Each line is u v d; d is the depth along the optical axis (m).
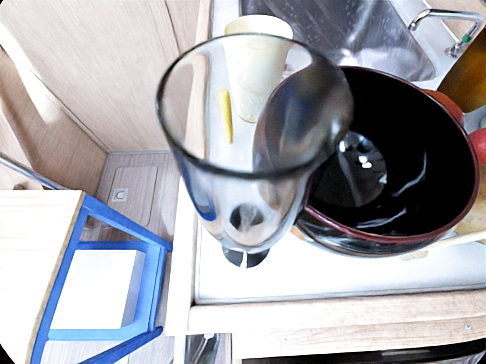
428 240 0.139
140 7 0.665
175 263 0.218
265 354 0.215
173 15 0.688
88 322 0.746
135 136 1.224
